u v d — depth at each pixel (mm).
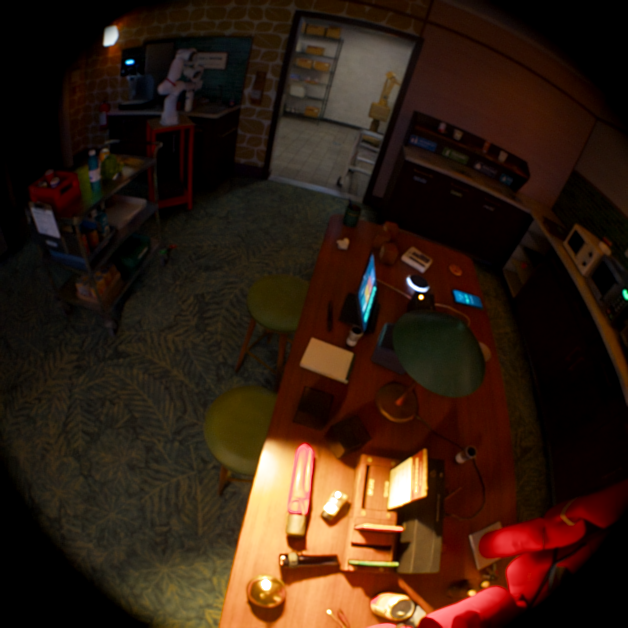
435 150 3053
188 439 1524
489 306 2917
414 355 661
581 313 1874
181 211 2863
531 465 1794
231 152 3312
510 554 526
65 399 1413
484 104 2538
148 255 2011
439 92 2576
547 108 2313
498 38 1921
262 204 3213
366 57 5030
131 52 2001
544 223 2557
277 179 3686
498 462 841
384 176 3425
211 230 2744
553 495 1609
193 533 1189
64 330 1703
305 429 816
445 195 2896
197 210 2921
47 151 2829
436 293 1336
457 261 1567
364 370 988
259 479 696
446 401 969
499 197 2731
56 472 1115
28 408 1266
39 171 2841
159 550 1068
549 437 1858
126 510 1150
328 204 3497
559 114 2304
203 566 1082
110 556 942
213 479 1415
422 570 520
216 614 911
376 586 549
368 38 4687
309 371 943
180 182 2776
